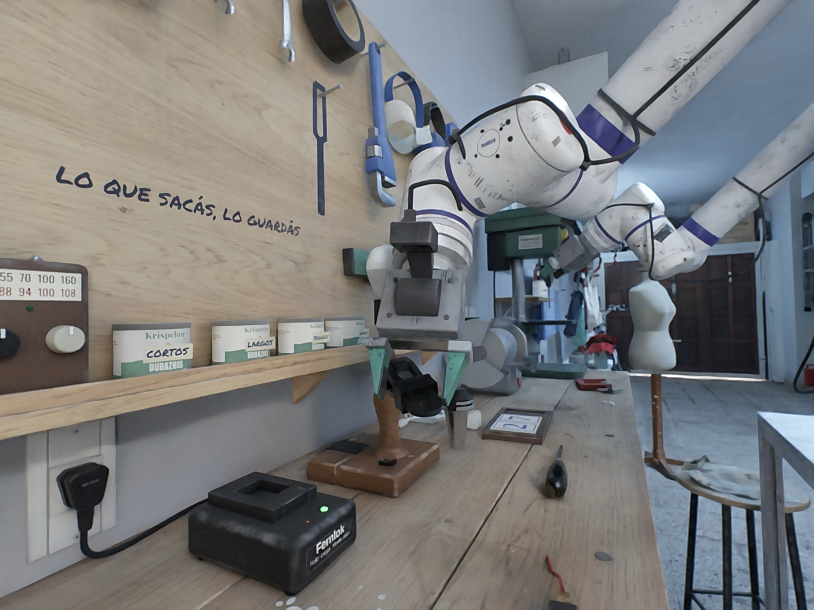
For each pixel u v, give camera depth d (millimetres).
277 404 656
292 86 666
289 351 577
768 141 4534
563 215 572
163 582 371
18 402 286
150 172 457
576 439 754
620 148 491
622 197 1006
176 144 486
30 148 364
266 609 335
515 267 1566
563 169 425
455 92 1456
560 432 798
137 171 445
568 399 1088
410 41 1137
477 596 345
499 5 2089
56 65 382
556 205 520
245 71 581
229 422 575
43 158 372
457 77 1480
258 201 595
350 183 805
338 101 777
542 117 398
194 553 401
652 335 2800
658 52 442
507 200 474
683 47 428
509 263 1589
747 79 3280
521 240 1530
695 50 425
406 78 952
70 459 401
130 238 436
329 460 589
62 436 396
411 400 413
